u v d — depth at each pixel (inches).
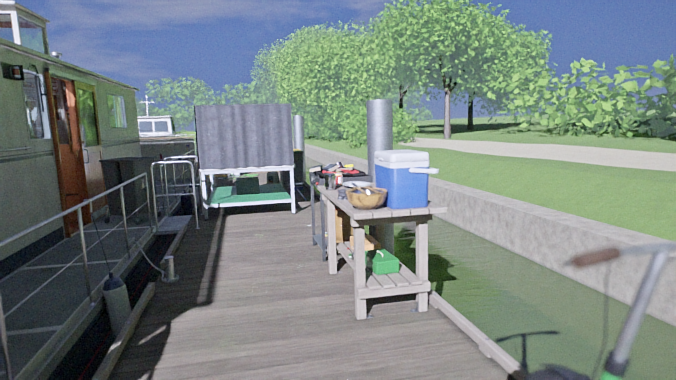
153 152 445.41
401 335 104.36
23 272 160.02
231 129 234.63
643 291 40.83
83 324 118.65
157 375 90.54
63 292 138.89
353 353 96.86
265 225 223.80
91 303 128.13
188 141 450.97
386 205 110.34
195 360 95.93
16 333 111.49
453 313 108.27
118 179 235.93
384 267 118.55
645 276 40.52
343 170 165.93
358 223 107.64
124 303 136.15
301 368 91.53
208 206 239.14
